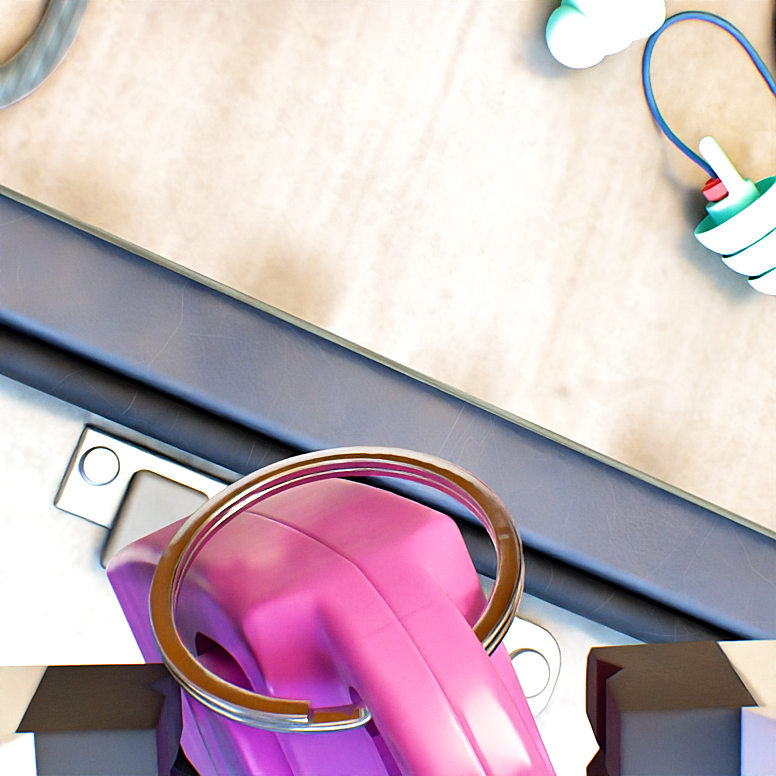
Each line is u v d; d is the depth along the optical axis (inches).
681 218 21.70
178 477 20.94
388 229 20.45
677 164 21.73
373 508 4.79
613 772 4.84
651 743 4.70
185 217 19.67
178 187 19.67
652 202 21.59
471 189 20.82
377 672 4.20
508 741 4.18
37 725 4.68
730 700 4.73
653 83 21.69
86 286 19.76
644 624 22.01
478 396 20.68
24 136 19.15
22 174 19.12
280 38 20.17
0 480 20.38
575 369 21.11
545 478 21.43
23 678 5.06
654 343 21.48
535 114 21.15
